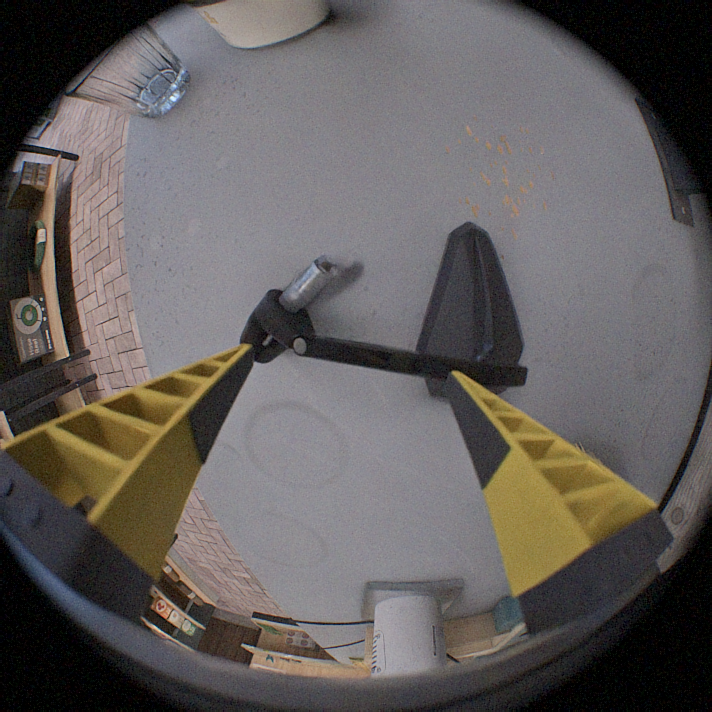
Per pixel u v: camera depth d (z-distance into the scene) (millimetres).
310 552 244
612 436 174
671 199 93
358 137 135
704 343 126
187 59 108
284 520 230
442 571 240
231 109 130
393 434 190
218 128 136
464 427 82
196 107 129
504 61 95
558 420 175
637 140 87
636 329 144
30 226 791
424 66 110
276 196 150
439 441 188
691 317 125
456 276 141
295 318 147
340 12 91
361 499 211
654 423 165
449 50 100
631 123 81
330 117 131
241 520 239
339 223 153
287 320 140
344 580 258
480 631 252
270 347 148
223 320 178
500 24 75
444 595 241
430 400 180
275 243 160
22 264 835
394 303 164
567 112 102
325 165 142
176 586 1784
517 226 141
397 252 155
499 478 59
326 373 181
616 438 174
